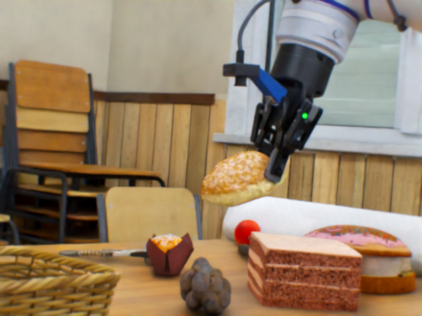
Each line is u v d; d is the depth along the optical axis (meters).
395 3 1.052
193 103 3.105
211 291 1.028
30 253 0.963
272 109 1.112
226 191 1.075
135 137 3.347
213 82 3.043
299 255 1.131
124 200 2.168
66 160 3.212
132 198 2.189
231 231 1.828
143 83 3.324
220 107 3.012
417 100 2.522
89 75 3.279
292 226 1.711
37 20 3.252
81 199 2.847
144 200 2.219
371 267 1.312
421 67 2.518
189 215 2.334
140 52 3.345
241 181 1.074
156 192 2.256
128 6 3.413
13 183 2.990
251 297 1.184
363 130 2.684
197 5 3.121
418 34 2.530
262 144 1.121
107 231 2.112
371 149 2.508
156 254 1.304
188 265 1.441
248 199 1.077
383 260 1.319
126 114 3.393
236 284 1.284
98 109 3.475
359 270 1.137
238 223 1.750
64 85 3.188
